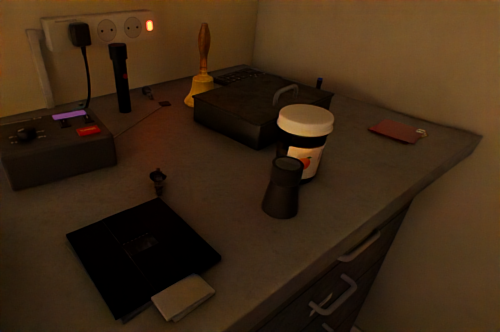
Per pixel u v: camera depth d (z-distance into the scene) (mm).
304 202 454
